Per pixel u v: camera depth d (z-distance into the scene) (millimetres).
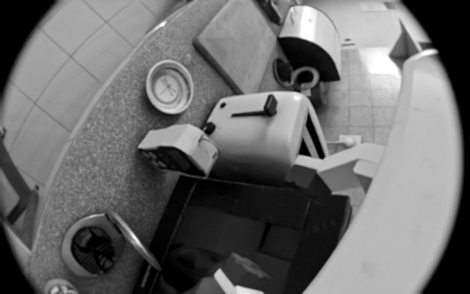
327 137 724
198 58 403
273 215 234
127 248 303
